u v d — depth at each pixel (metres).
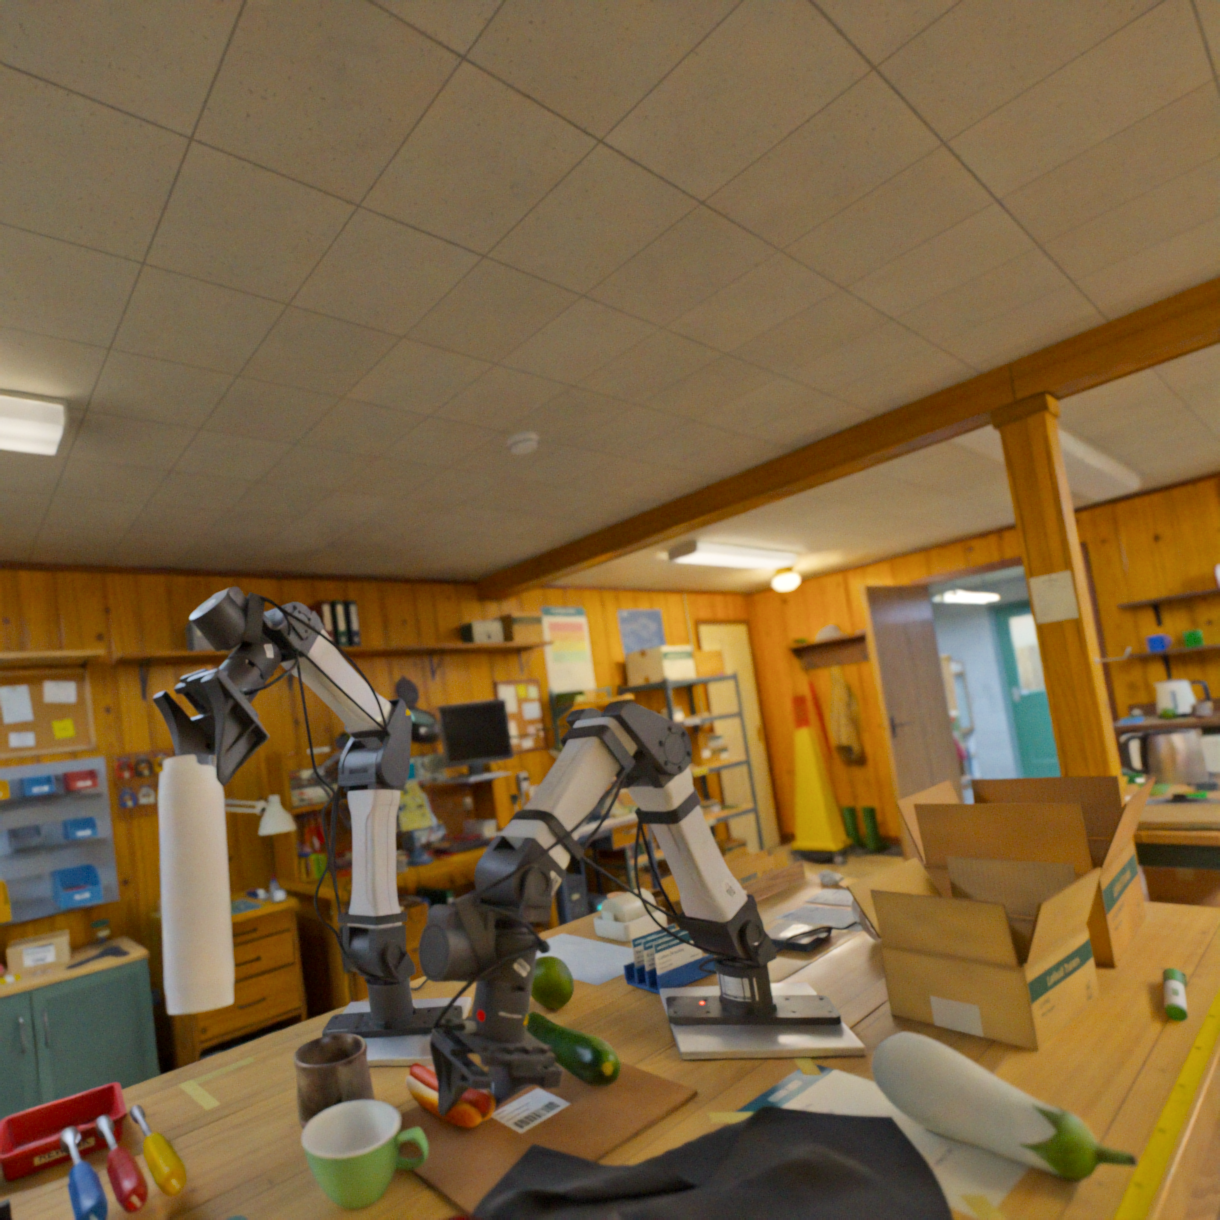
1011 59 1.120
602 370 1.959
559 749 3.704
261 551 3.236
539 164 1.212
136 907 3.069
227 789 3.362
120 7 0.881
